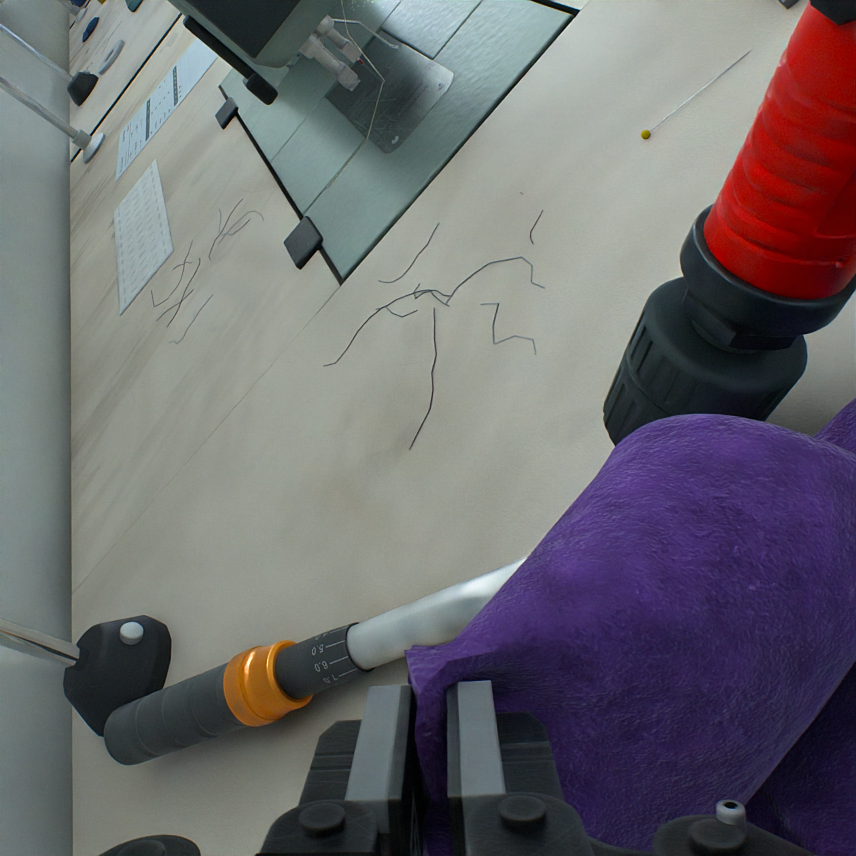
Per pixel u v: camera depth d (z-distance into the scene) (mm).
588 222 354
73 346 803
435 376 379
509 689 143
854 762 169
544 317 346
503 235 393
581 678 139
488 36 497
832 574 150
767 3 340
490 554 305
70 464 685
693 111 341
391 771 108
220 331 573
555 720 144
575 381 316
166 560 475
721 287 197
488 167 431
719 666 143
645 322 225
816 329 199
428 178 468
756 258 190
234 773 348
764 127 179
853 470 154
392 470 369
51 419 718
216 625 408
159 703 359
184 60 1048
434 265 423
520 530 301
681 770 150
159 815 370
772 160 177
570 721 143
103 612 499
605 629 138
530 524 299
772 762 162
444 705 129
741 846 83
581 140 385
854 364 242
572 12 454
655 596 141
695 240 203
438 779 124
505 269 380
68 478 668
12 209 1019
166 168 870
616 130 371
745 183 186
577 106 400
